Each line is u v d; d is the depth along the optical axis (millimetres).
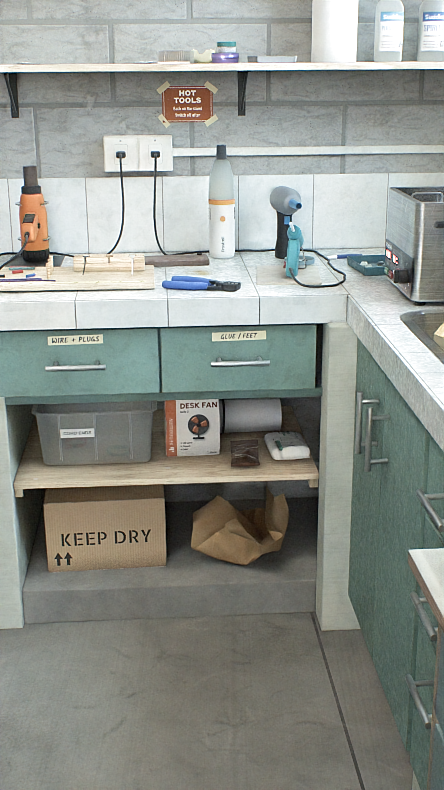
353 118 2667
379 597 2073
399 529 1882
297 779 1958
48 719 2141
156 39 2572
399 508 1877
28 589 2483
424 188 2291
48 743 2066
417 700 1616
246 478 2417
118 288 2282
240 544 2568
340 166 2706
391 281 2286
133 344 2254
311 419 2928
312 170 2704
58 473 2436
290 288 2298
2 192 2653
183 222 2709
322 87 2637
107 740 2074
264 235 2735
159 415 2825
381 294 2234
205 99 2624
